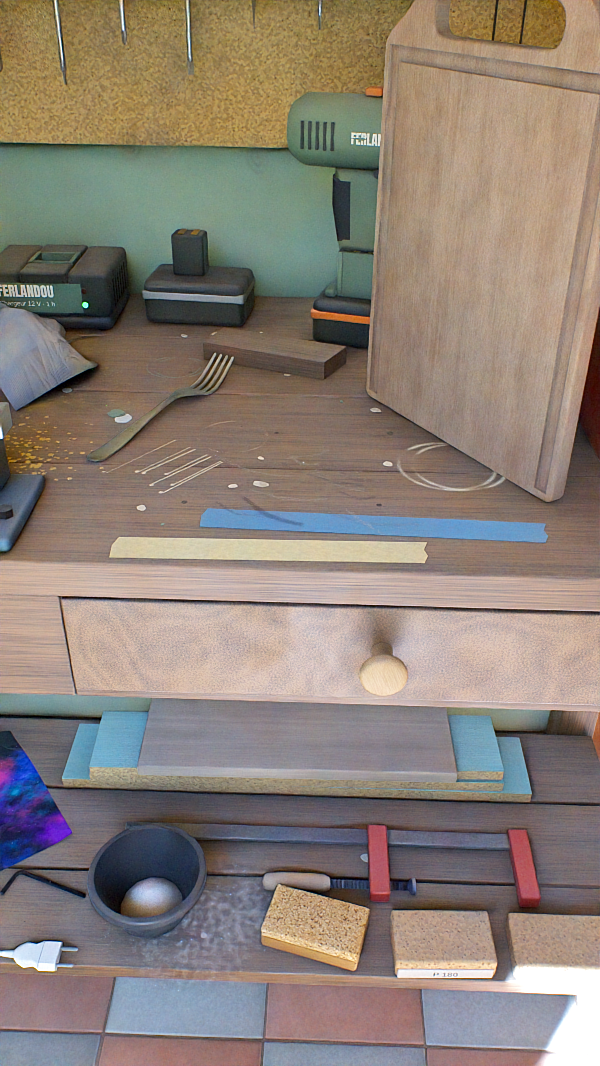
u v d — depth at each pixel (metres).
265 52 0.895
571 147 0.550
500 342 0.650
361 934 0.996
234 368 0.862
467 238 0.648
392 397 0.780
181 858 1.062
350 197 0.845
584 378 0.609
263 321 0.969
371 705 1.227
